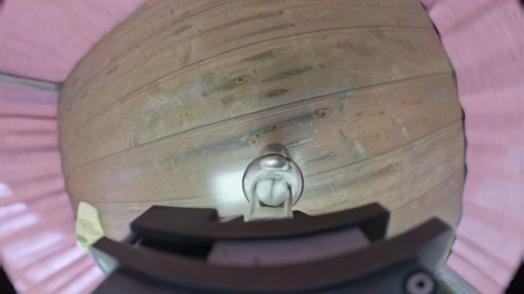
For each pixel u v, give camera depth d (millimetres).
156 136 354
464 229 222
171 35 350
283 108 325
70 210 411
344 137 313
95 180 387
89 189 394
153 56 356
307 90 320
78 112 399
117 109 369
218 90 338
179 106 347
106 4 268
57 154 414
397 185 299
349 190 312
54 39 221
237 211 335
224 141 337
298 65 321
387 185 302
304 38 319
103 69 380
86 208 388
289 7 321
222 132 337
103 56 382
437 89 282
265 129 329
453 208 269
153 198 358
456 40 211
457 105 270
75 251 335
